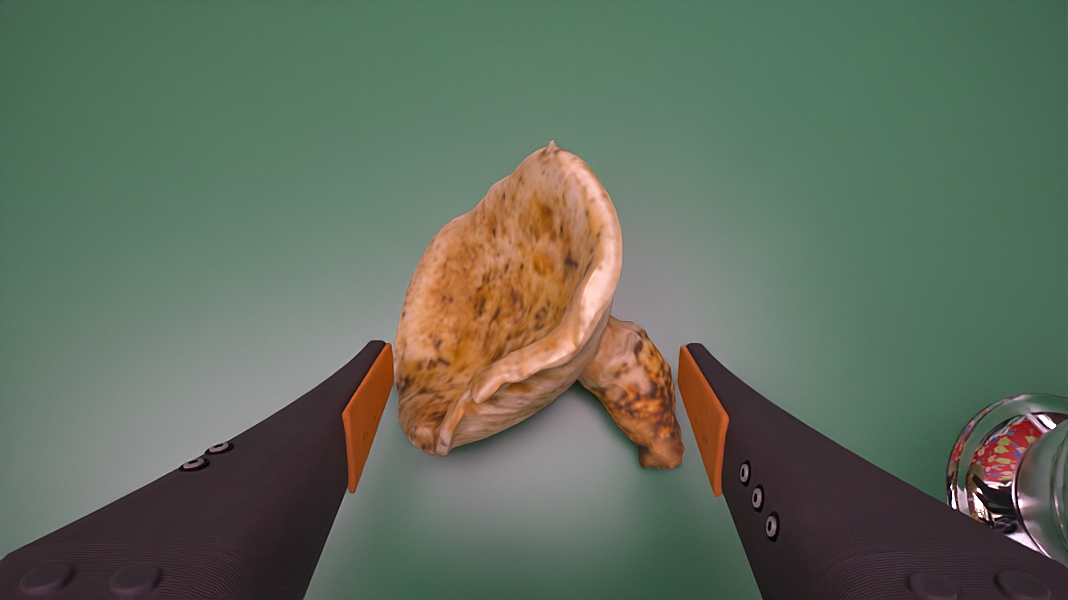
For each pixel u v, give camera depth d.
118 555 0.078
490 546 0.161
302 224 0.175
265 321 0.170
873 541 0.081
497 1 0.187
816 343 0.172
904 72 0.186
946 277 0.175
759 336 0.172
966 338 0.172
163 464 0.163
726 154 0.180
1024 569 0.077
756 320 0.172
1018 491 0.152
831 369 0.170
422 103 0.181
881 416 0.169
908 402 0.169
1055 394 0.170
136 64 0.182
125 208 0.175
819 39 0.187
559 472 0.165
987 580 0.075
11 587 0.073
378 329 0.170
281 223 0.175
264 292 0.171
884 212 0.178
